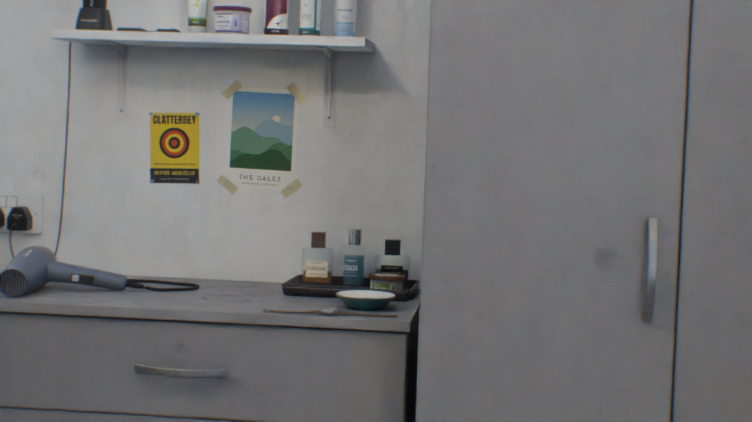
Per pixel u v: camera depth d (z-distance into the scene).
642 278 1.921
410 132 2.537
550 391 1.947
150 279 2.542
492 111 1.932
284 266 2.582
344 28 2.453
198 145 2.587
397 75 2.534
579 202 1.925
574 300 1.935
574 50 1.913
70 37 2.431
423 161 2.537
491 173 1.938
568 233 1.930
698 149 1.901
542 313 1.941
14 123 2.630
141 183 2.606
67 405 2.183
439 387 1.966
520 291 1.943
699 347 1.917
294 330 2.130
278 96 2.563
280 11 2.470
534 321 1.943
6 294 2.220
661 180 1.910
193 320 2.137
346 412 2.128
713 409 1.920
